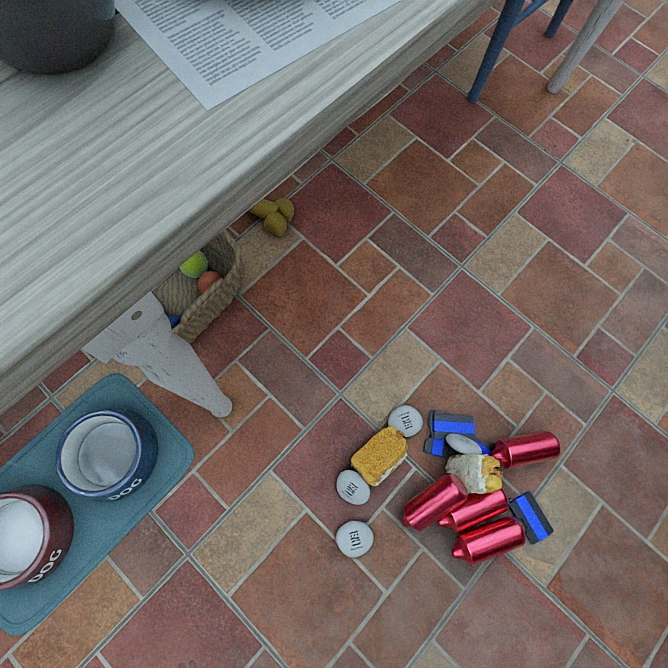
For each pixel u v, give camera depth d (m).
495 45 1.077
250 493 0.899
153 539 0.866
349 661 0.815
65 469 0.842
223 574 0.851
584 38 1.100
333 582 0.854
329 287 1.045
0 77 0.249
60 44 0.226
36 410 0.936
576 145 1.206
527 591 0.861
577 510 0.911
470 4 0.298
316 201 1.117
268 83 0.255
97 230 0.221
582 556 0.884
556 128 1.219
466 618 0.843
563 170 1.175
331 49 0.265
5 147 0.235
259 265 1.056
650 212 1.144
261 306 1.024
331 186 1.133
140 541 0.864
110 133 0.240
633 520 0.909
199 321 0.927
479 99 1.240
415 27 0.273
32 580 0.801
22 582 0.783
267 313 1.019
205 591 0.841
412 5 0.279
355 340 1.007
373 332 1.015
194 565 0.855
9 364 0.202
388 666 0.814
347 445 0.934
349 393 0.969
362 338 1.009
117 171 0.233
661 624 0.852
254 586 0.847
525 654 0.828
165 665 0.803
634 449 0.954
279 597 0.843
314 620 0.833
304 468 0.917
